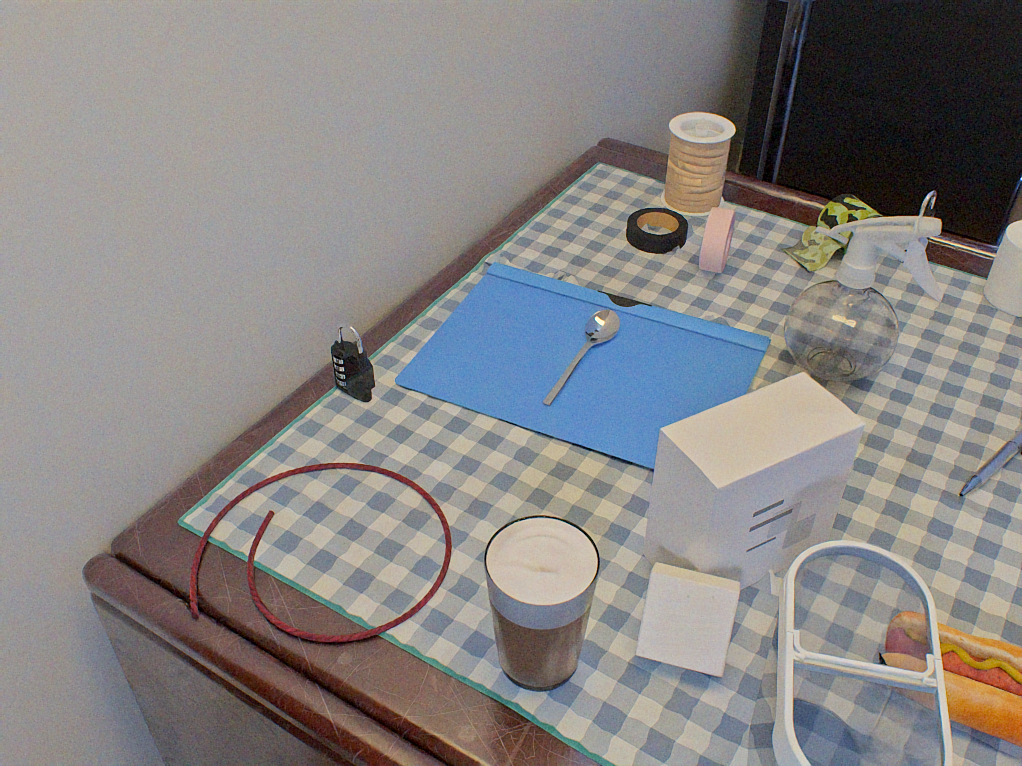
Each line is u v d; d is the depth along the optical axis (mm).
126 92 712
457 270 1104
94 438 803
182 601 767
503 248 1135
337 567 786
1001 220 1609
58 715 884
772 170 1468
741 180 1257
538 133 1263
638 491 848
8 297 689
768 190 1241
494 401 930
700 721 683
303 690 704
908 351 991
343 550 799
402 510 832
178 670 785
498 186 1224
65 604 842
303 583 774
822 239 1107
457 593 767
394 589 770
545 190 1237
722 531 699
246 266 885
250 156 841
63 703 884
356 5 887
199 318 858
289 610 756
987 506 832
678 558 742
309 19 843
